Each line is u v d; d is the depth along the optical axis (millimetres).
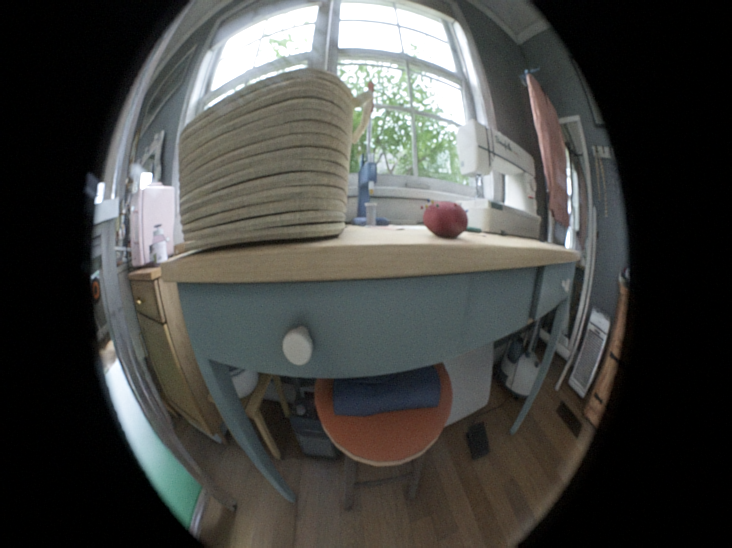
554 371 523
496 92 554
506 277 202
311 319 166
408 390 265
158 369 283
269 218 154
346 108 161
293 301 161
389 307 171
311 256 143
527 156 371
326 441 478
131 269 210
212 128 115
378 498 369
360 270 149
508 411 528
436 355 189
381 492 391
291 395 763
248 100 116
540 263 173
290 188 148
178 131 422
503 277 201
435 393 254
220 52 433
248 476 348
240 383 428
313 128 139
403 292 169
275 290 158
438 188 726
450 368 643
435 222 191
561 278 211
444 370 345
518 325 227
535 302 215
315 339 171
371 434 229
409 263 151
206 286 149
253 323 162
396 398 261
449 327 183
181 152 112
